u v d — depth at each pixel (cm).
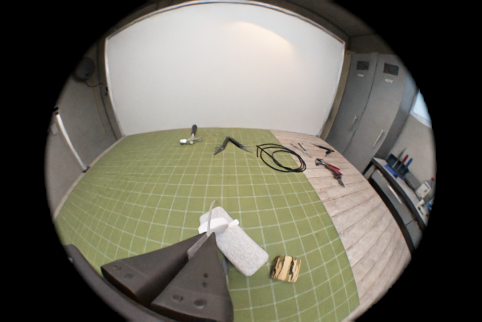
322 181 36.6
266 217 25.0
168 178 32.1
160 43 25.4
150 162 37.6
